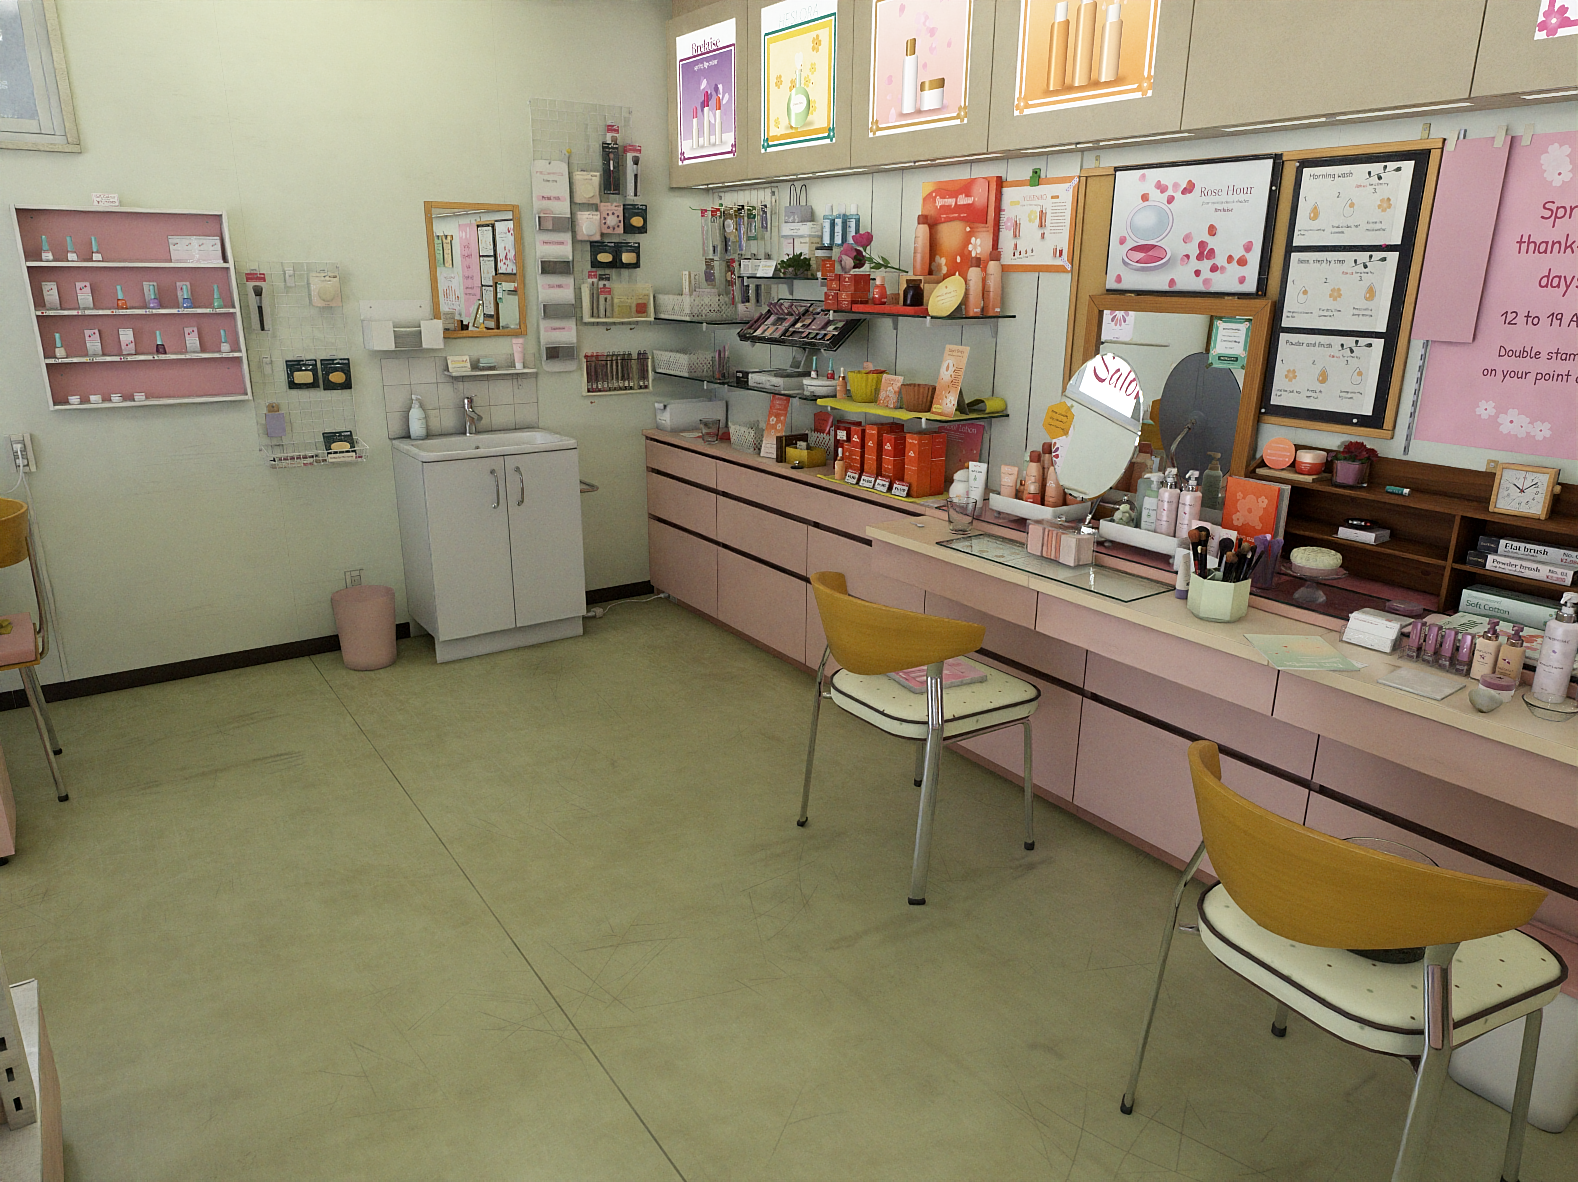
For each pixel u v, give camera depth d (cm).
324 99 361.8
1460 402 224.9
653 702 363.5
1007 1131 184.0
